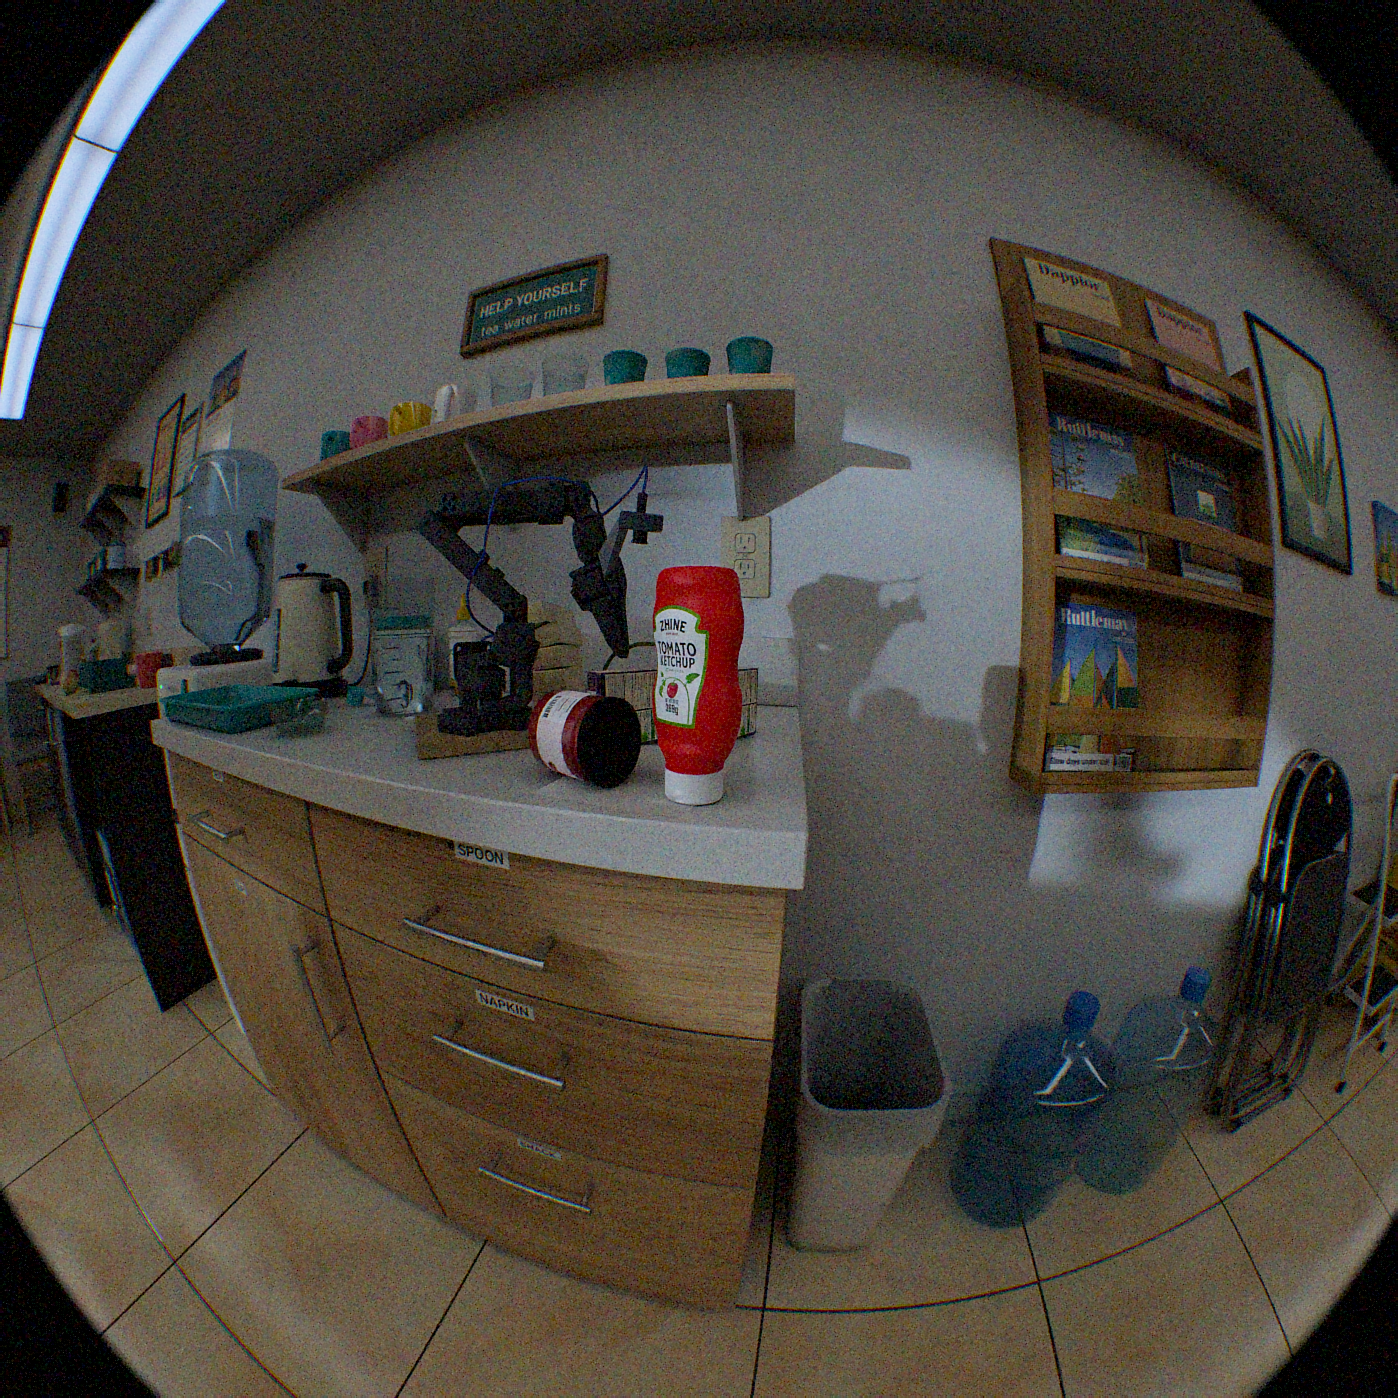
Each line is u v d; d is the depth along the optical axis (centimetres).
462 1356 32.4
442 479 87.6
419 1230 54.4
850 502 75.4
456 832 35.6
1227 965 68.1
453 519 44.7
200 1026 75.8
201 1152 42.8
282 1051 55.3
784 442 76.0
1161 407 53.4
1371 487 39.9
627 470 81.0
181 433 107.2
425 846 39.7
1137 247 54.2
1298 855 54.7
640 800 36.1
